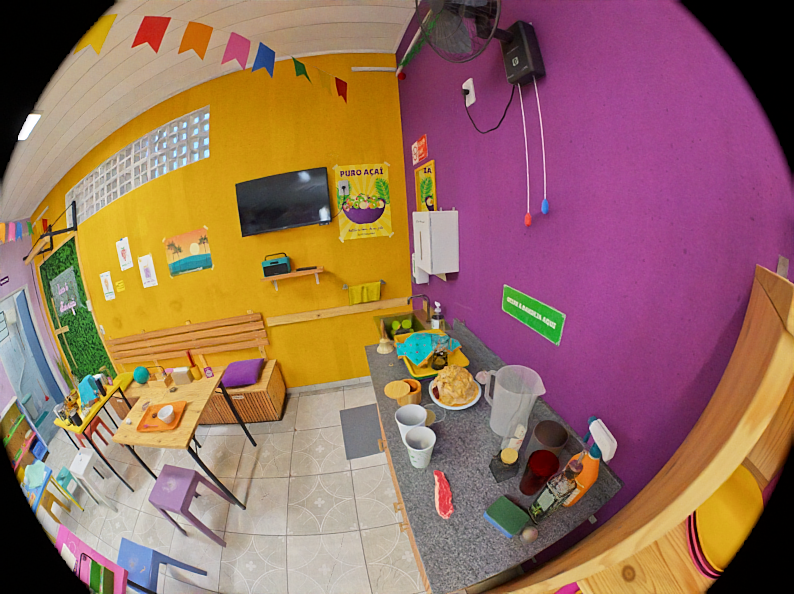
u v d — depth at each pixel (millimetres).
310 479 1389
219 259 1674
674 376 259
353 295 1999
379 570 819
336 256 1919
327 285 1987
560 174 484
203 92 1080
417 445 623
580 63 268
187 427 881
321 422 1914
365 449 1646
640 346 347
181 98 1020
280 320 1978
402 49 1196
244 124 1333
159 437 770
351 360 2294
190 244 1551
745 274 99
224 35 638
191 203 1438
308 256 1864
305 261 1872
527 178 607
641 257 325
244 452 1543
